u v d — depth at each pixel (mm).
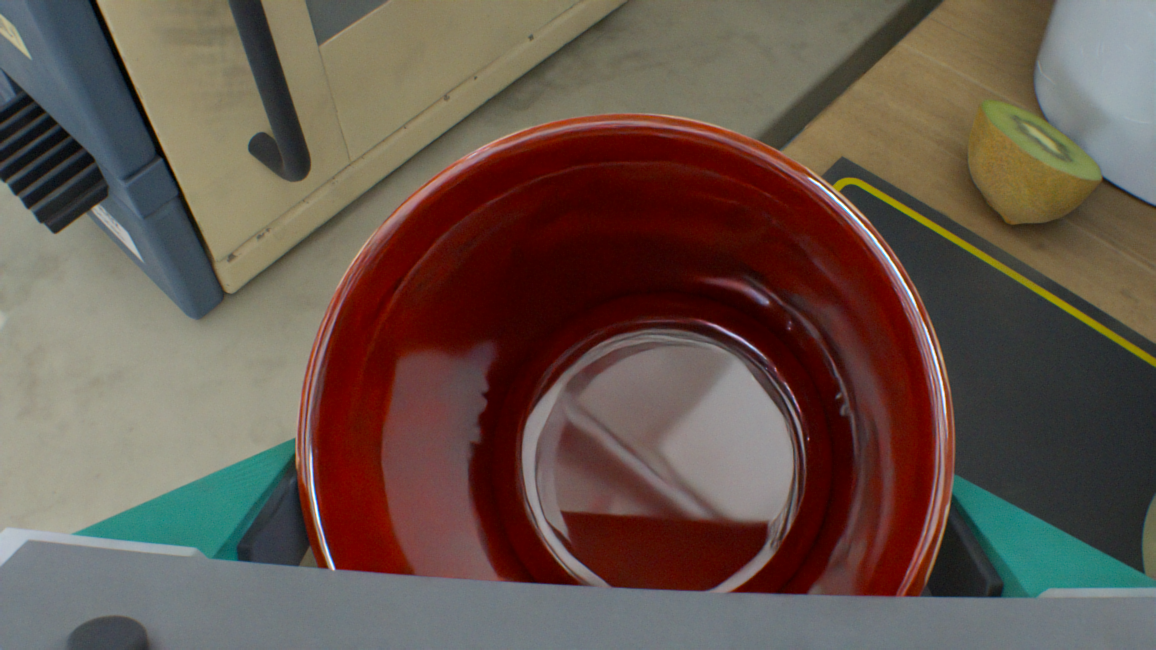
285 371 445
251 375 444
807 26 573
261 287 473
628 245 178
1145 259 402
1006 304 388
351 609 79
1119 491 339
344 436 137
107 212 437
